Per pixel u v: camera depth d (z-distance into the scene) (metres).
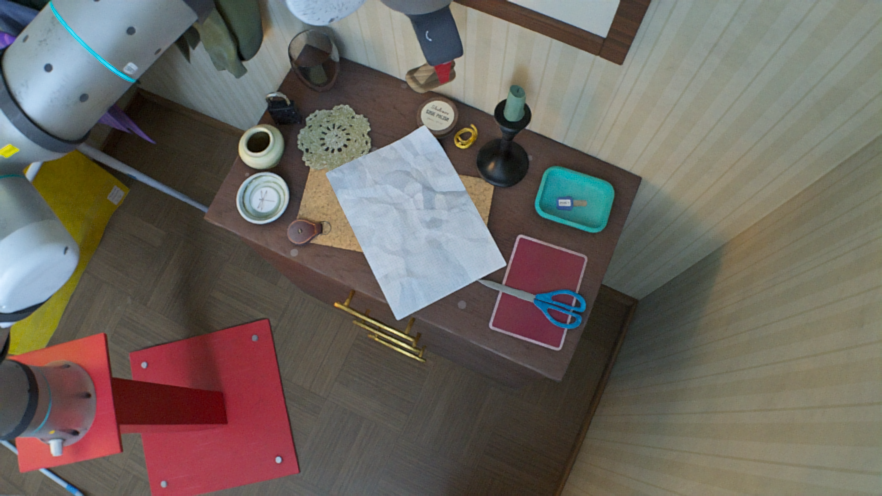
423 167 1.118
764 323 0.851
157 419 1.343
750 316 0.915
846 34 0.590
